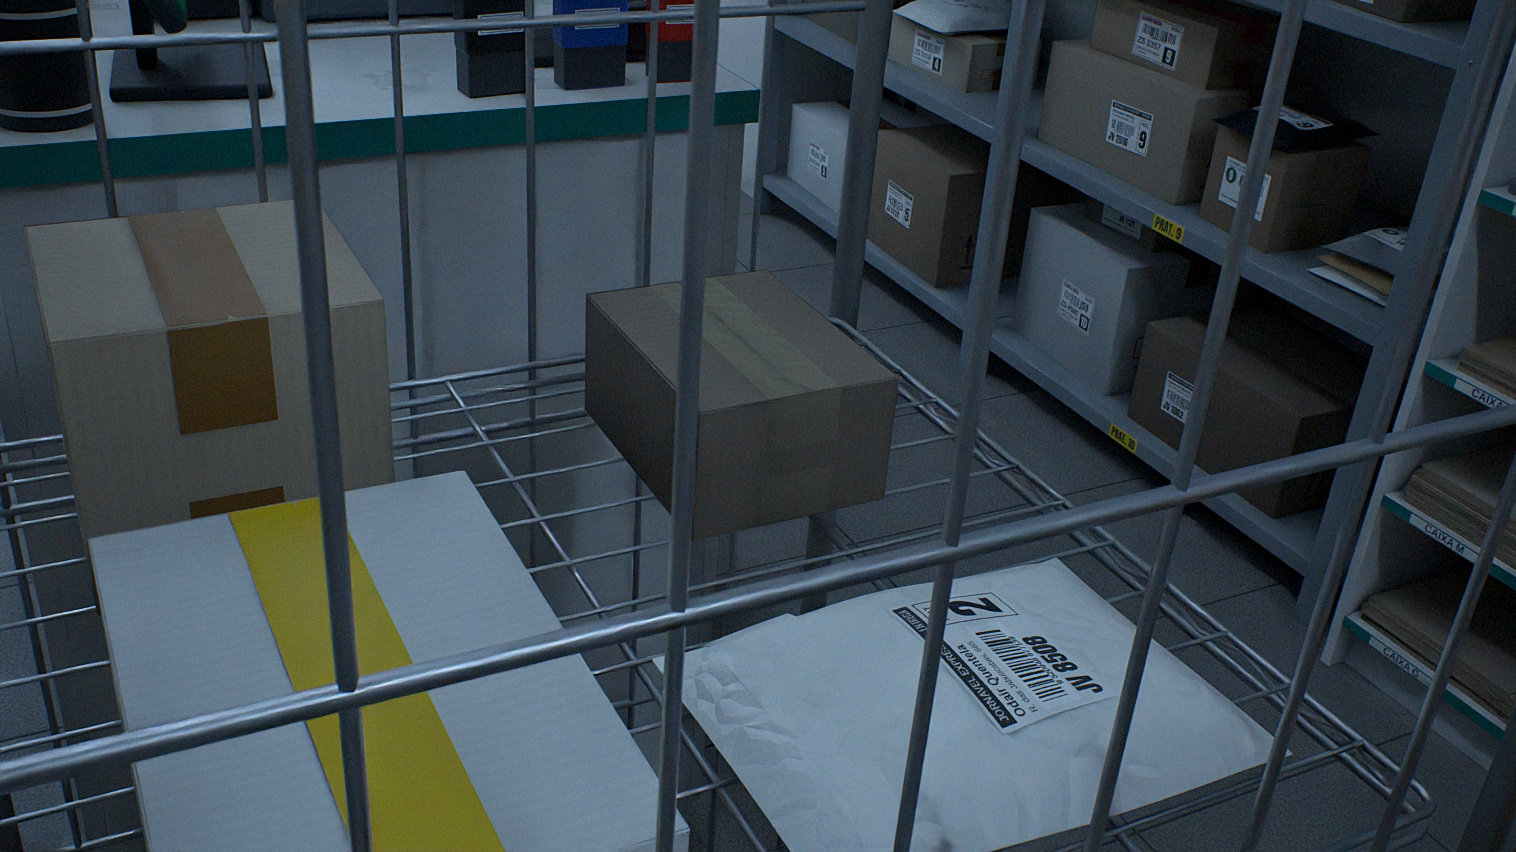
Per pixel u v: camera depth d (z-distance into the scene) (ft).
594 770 1.844
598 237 4.253
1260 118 1.375
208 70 3.875
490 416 4.365
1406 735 6.502
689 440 1.229
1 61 3.384
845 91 11.833
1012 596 2.569
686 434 1.226
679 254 4.406
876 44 3.559
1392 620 6.582
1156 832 5.861
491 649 1.243
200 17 4.493
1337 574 1.778
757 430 2.813
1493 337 6.288
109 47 2.810
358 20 4.588
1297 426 7.168
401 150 3.168
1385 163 7.957
